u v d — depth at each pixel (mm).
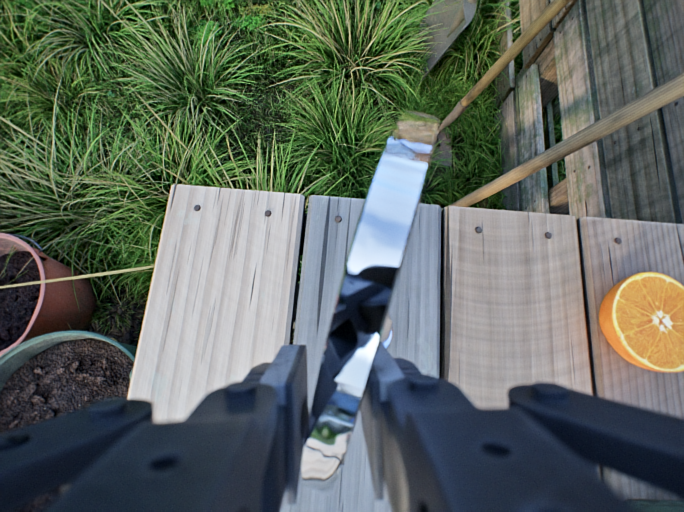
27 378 789
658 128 582
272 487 57
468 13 1000
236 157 1196
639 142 617
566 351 285
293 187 1113
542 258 304
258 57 1270
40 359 796
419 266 300
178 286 290
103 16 1267
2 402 775
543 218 313
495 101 1227
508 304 294
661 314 264
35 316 804
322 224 307
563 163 1106
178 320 283
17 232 1057
